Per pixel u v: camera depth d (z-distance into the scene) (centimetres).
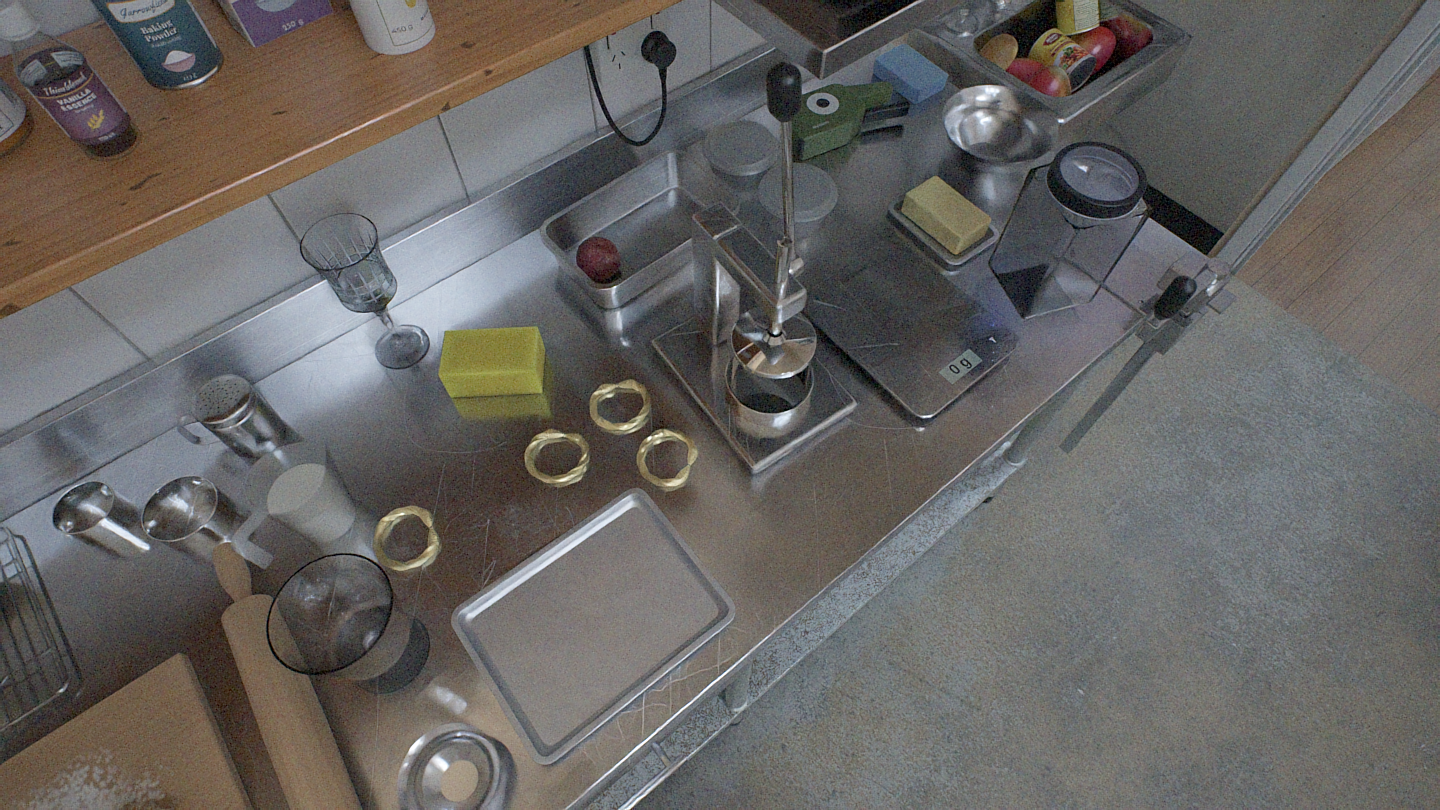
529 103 103.7
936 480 96.3
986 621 177.2
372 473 96.1
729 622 85.7
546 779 78.7
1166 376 211.9
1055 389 103.3
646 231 116.9
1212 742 164.4
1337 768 162.0
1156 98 212.5
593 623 86.7
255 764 79.2
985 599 179.8
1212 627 176.9
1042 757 162.6
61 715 81.4
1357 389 210.3
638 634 86.1
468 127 100.0
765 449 95.4
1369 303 225.6
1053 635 175.7
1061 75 143.4
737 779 160.0
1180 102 207.9
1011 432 100.5
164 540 86.8
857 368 104.7
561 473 96.3
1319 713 167.6
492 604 87.7
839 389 99.9
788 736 164.3
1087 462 198.2
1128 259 114.4
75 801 75.7
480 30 67.4
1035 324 108.8
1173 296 92.1
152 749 78.2
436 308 109.3
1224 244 220.1
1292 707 168.2
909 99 132.6
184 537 87.0
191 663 84.3
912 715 166.7
